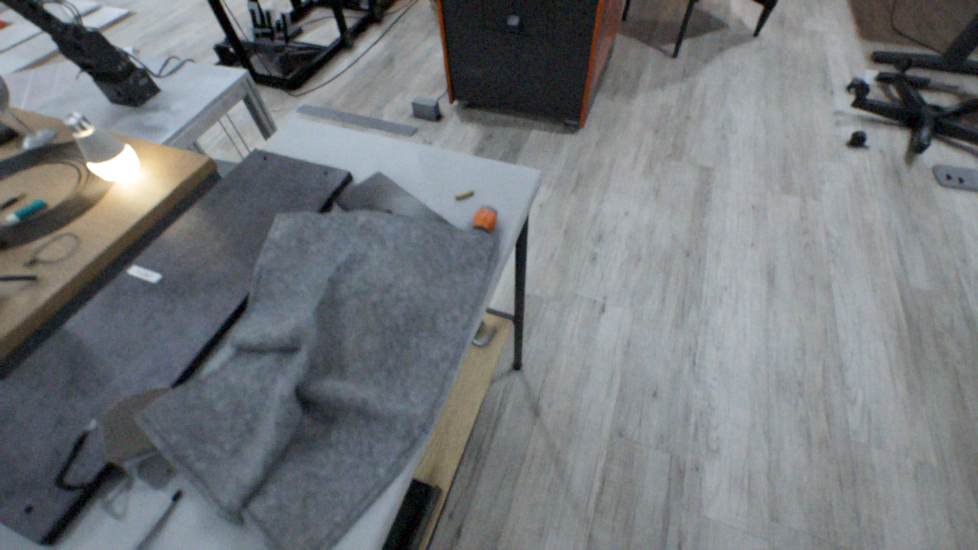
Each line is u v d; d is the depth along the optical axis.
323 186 0.657
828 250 1.499
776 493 1.056
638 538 1.009
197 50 2.513
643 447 1.129
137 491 0.422
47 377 0.481
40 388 0.473
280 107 2.132
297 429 0.443
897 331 1.307
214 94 1.164
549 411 1.193
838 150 1.814
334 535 0.391
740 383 1.225
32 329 0.547
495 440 1.151
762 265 1.469
